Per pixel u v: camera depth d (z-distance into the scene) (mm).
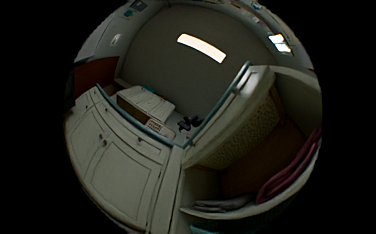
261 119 239
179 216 124
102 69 588
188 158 375
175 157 473
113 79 1335
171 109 1537
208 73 1619
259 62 1172
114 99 1080
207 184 382
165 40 1202
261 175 200
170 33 1081
